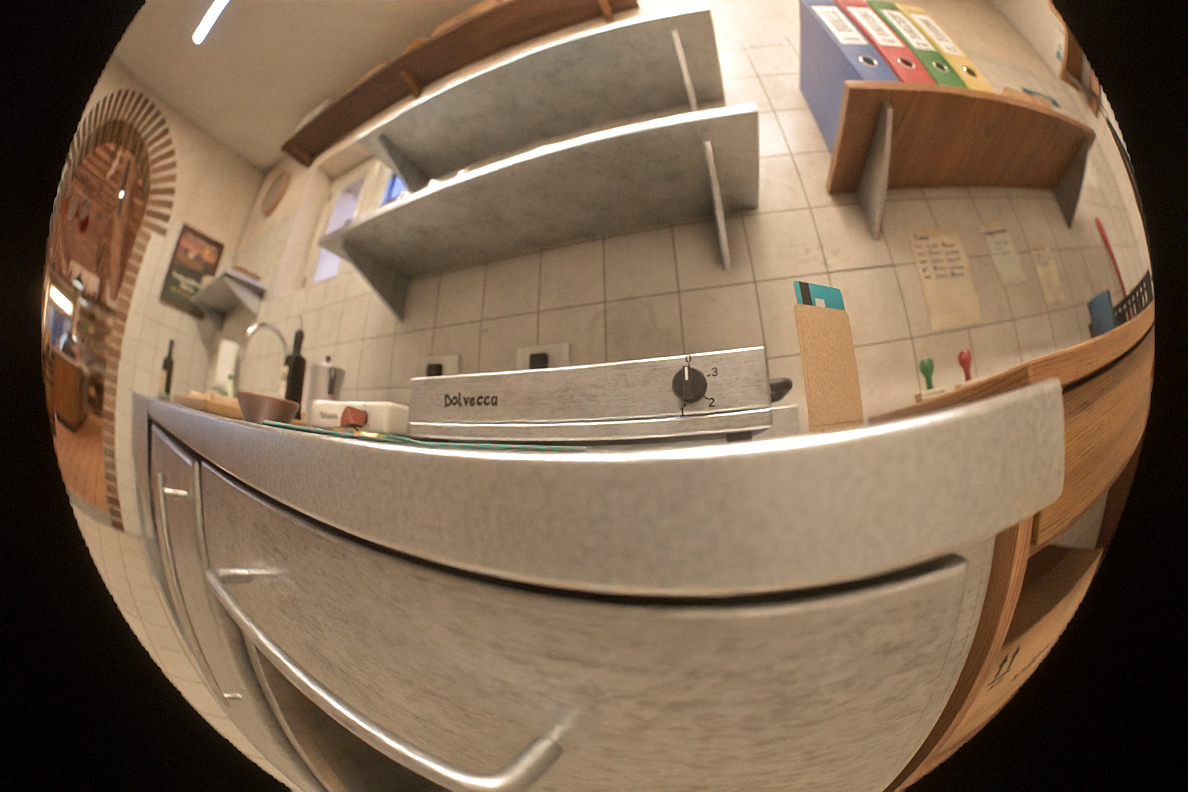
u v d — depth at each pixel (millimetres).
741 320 707
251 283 1346
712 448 91
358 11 1183
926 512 65
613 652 86
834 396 204
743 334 698
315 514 128
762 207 756
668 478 91
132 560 446
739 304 716
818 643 69
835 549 71
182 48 759
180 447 275
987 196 563
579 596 99
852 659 63
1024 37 506
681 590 81
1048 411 54
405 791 215
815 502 77
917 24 435
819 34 537
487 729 84
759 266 724
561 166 643
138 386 1047
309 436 142
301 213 1562
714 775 57
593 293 825
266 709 144
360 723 61
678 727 70
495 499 104
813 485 79
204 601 182
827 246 686
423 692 96
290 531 142
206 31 762
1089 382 125
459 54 1293
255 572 147
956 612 53
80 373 1290
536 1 1093
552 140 1012
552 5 1116
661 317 761
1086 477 100
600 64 785
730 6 996
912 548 63
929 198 625
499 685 91
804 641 71
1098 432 103
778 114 808
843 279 658
